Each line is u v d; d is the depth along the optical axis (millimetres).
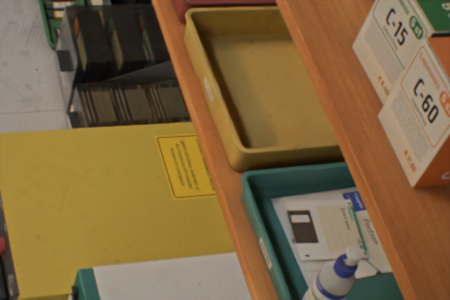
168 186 1527
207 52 1368
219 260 1293
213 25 1372
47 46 1881
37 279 1363
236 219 1203
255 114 1317
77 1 1967
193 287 1256
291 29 1008
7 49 1849
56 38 1895
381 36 945
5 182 1451
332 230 1219
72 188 1477
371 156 908
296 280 1164
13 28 1888
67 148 1522
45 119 1766
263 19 1394
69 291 1364
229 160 1249
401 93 900
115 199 1485
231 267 1291
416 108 879
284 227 1207
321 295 1086
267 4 1393
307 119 1336
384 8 934
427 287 828
